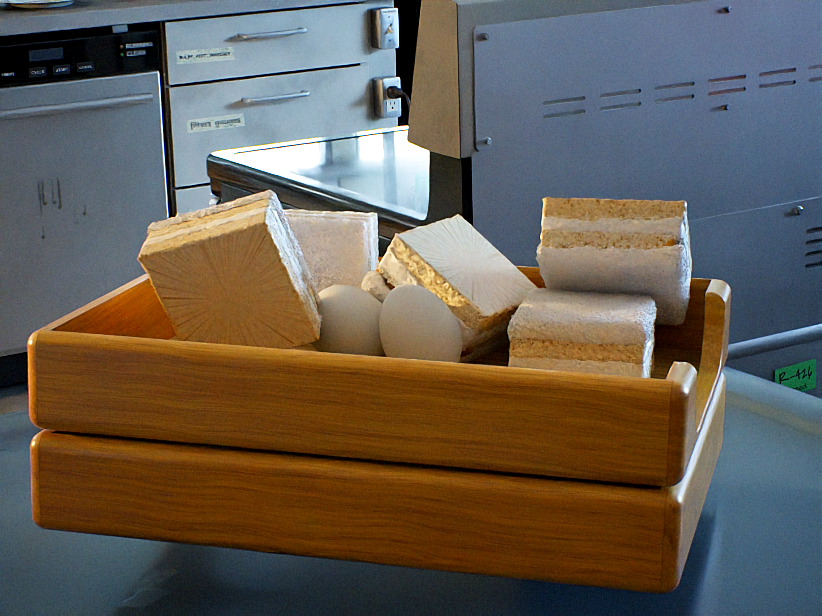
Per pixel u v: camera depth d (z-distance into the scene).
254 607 1.006
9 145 4.495
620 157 2.217
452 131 2.104
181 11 4.638
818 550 1.057
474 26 2.075
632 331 1.023
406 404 0.934
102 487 0.983
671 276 1.070
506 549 0.937
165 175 4.730
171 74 4.686
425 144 2.156
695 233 2.301
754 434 1.247
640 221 1.079
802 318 2.426
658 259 1.065
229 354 0.952
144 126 4.672
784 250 2.385
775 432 1.249
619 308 1.058
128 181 4.679
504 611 0.992
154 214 4.734
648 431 0.907
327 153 2.640
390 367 0.933
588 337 1.026
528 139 2.141
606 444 0.913
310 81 4.899
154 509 0.979
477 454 0.930
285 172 2.508
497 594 1.013
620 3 2.174
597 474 0.918
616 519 0.920
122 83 4.617
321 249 1.132
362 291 1.094
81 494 0.987
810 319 2.434
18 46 4.455
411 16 5.151
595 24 2.157
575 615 0.984
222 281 1.040
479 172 2.116
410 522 0.946
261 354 0.949
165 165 4.727
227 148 4.811
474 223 2.126
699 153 2.280
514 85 2.115
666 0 2.208
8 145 4.494
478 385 0.923
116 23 4.554
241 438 0.959
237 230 1.025
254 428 0.956
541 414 0.918
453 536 0.942
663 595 1.005
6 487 1.194
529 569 0.936
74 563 1.072
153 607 1.010
